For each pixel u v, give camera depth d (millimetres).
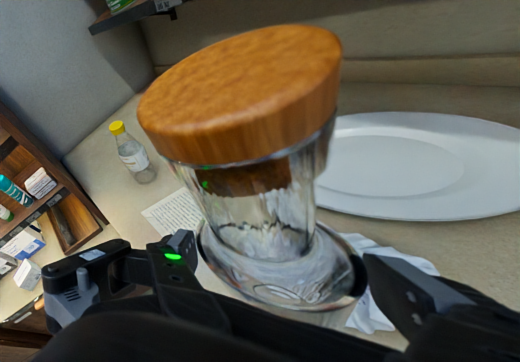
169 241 97
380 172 274
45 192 612
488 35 244
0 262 842
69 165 821
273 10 383
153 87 52
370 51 325
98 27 561
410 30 283
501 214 210
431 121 265
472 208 212
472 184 222
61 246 760
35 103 735
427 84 299
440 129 257
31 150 469
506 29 234
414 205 237
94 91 764
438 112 277
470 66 263
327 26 343
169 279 57
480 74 261
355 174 288
